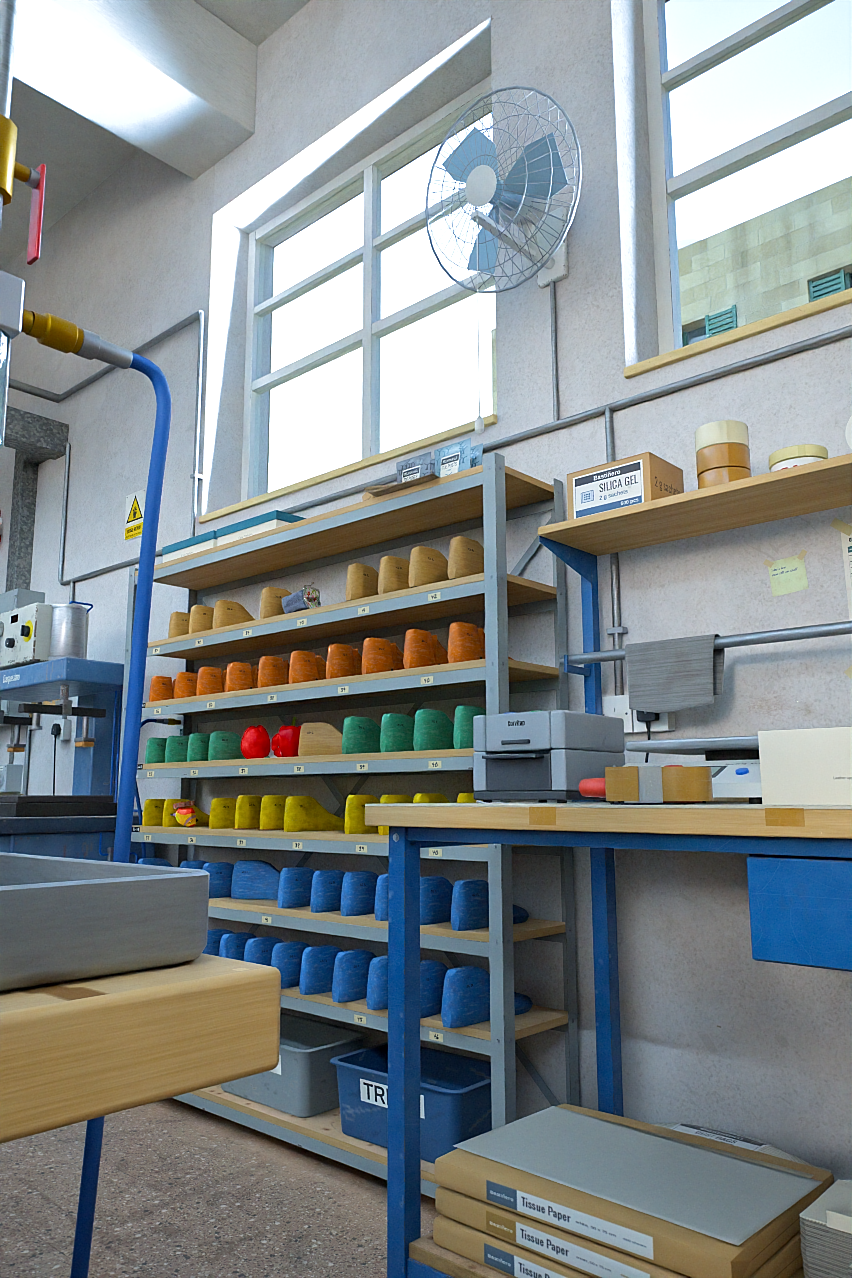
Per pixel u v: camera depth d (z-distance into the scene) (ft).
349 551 9.373
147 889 0.900
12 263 16.527
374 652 7.791
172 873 1.009
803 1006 5.992
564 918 7.186
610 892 6.758
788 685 6.305
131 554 12.474
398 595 7.565
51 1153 7.895
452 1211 4.837
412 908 5.225
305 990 7.656
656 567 7.093
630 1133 5.240
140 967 0.891
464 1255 4.747
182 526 11.699
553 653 7.642
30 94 12.649
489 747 5.702
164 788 11.269
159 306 12.765
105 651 12.635
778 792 3.933
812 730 3.874
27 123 13.192
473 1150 4.992
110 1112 0.783
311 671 8.493
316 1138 7.458
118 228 13.885
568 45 8.320
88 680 10.376
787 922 3.782
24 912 0.811
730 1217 4.191
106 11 10.206
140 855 10.603
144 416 12.682
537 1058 7.285
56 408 14.590
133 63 10.524
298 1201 6.947
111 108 11.211
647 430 7.291
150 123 11.461
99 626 12.830
